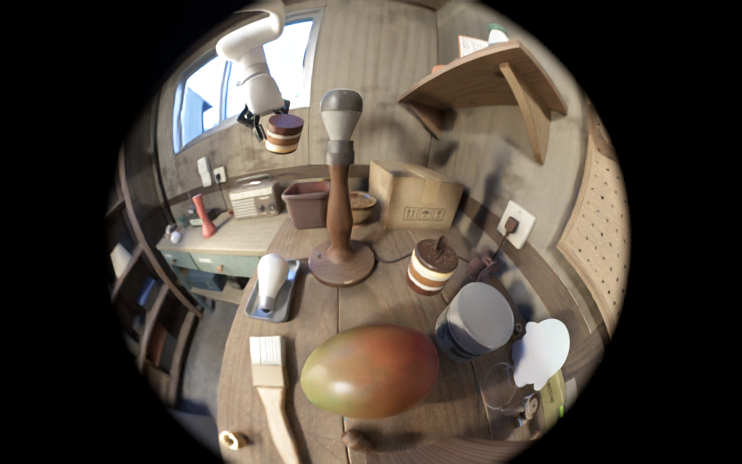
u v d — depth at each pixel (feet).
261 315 0.637
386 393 0.247
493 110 0.710
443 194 1.281
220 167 1.599
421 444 0.176
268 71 0.462
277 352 0.470
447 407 0.318
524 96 0.216
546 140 0.334
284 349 0.519
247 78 0.397
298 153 1.886
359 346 0.356
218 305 2.768
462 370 0.462
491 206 1.064
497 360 0.447
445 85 0.707
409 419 0.301
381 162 1.764
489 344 0.367
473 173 1.238
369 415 0.220
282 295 0.769
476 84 0.494
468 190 1.358
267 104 0.645
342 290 0.864
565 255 0.321
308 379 0.294
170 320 1.284
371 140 1.912
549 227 0.496
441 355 0.550
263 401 0.264
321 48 0.857
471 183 1.295
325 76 1.212
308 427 0.241
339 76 1.243
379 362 0.311
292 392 0.367
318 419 0.286
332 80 1.272
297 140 0.913
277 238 1.212
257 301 0.698
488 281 0.942
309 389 0.273
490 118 0.790
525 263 0.707
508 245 0.888
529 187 0.630
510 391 0.254
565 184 0.310
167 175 1.125
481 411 0.237
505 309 0.483
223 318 2.533
